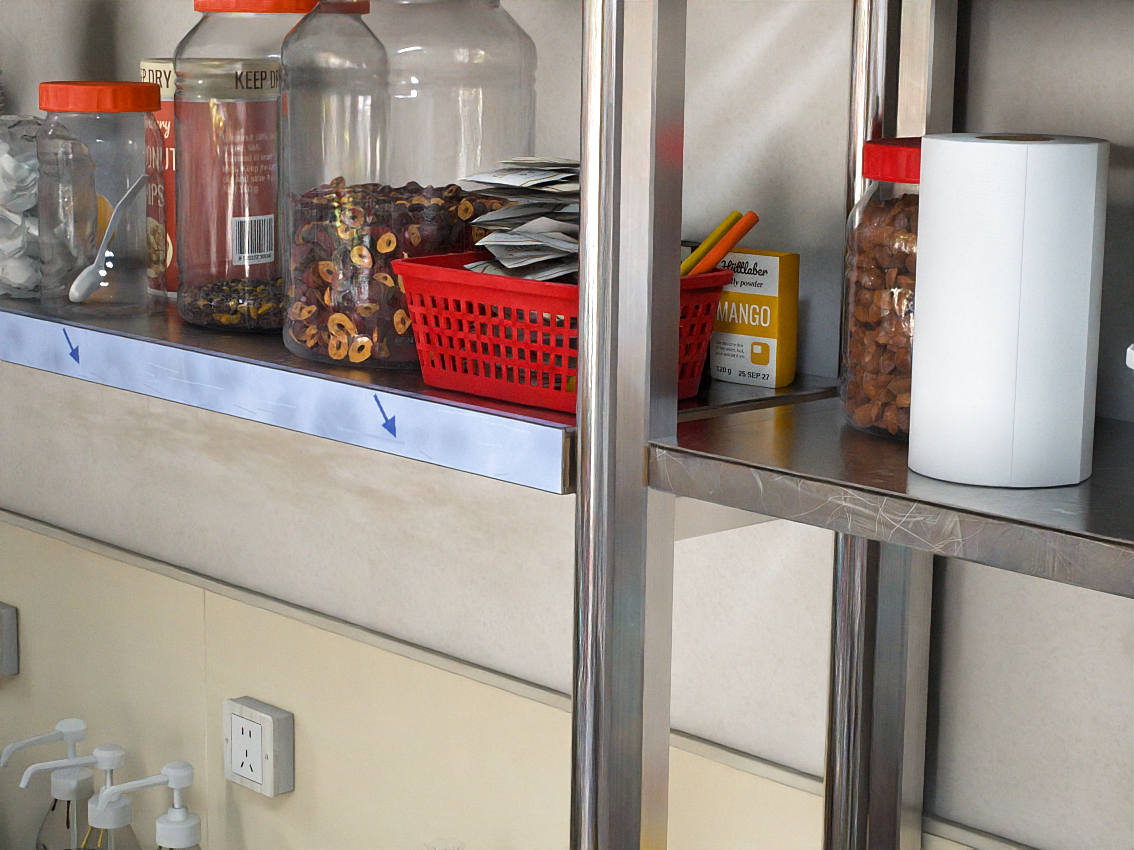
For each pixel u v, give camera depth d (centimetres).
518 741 211.7
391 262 170.4
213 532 245.3
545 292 159.1
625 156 148.9
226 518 243.3
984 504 132.7
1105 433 155.0
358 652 227.9
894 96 168.7
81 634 266.0
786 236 182.3
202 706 249.4
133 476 255.5
